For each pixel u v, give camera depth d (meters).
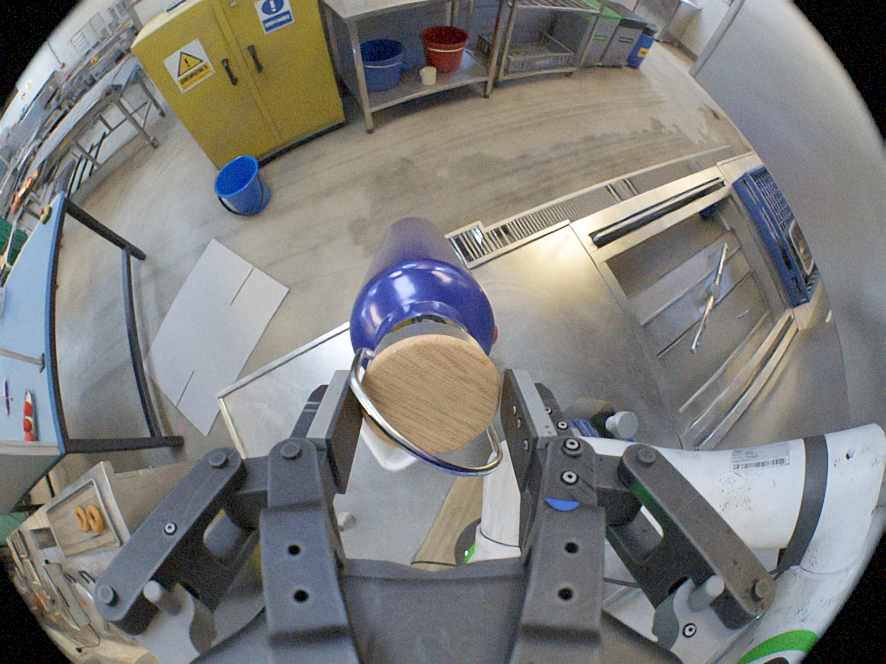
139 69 1.245
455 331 0.120
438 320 0.131
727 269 0.803
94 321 1.518
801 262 0.604
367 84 1.575
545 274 0.670
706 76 0.214
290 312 1.562
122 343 1.500
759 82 0.146
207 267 1.594
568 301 0.660
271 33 0.915
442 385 0.114
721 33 0.143
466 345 0.110
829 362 0.399
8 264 0.828
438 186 1.713
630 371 0.635
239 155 1.508
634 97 1.990
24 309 0.632
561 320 0.652
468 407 0.119
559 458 0.071
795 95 0.106
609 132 1.865
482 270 0.667
